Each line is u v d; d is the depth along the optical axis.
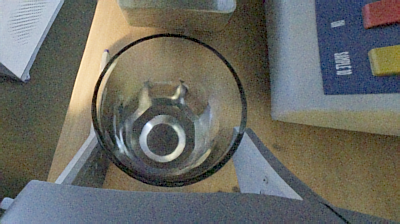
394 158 0.127
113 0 0.266
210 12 0.172
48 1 1.168
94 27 0.262
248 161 0.077
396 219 0.120
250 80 0.172
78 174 0.094
